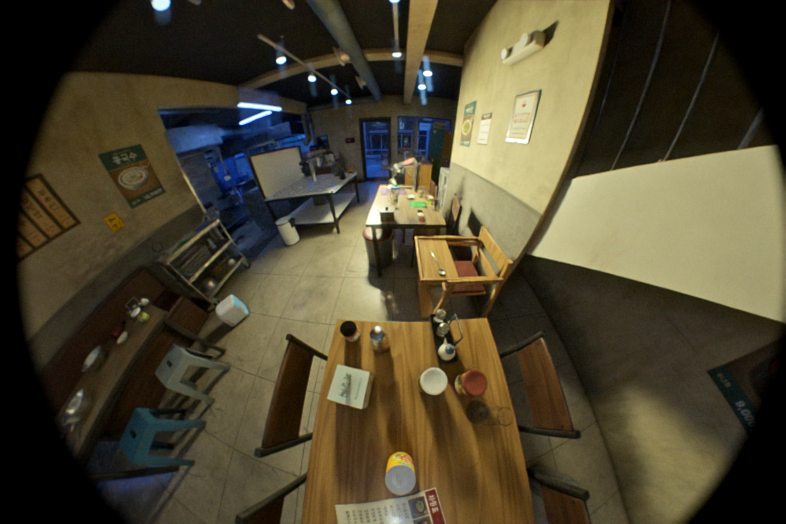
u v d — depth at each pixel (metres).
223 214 2.511
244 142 2.965
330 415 0.335
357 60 1.098
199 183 1.729
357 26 0.699
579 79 0.237
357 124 3.646
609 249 0.331
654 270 0.173
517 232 0.857
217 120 1.555
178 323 0.691
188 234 0.982
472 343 0.542
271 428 0.210
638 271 0.224
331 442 0.272
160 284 0.638
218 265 1.312
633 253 0.242
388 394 0.406
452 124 3.686
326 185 2.179
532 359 0.430
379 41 0.980
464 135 1.487
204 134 1.237
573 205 0.480
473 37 0.745
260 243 2.197
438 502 0.153
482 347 0.526
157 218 0.614
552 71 0.324
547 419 0.265
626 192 0.244
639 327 0.408
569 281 1.076
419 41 0.805
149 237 0.546
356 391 0.350
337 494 0.158
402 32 0.835
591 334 0.769
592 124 0.608
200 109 0.902
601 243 0.363
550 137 0.491
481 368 0.464
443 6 0.463
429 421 0.341
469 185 1.531
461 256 1.844
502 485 0.163
